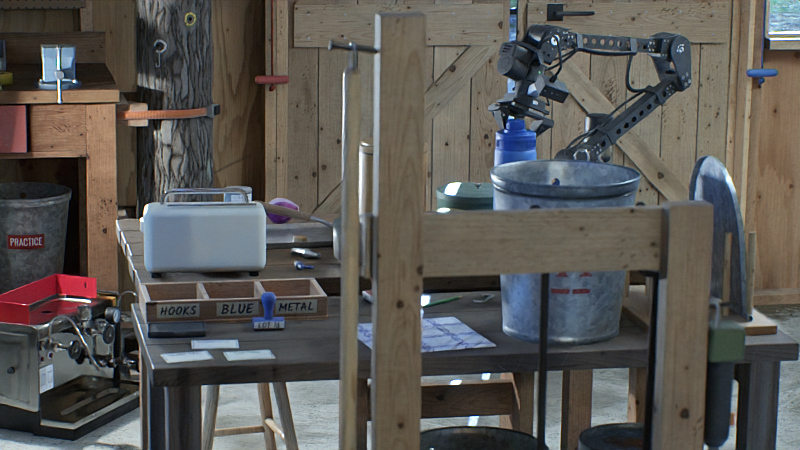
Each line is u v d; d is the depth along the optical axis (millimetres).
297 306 4337
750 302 4360
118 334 6302
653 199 7508
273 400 6322
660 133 7466
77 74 6625
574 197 4091
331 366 4043
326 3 7114
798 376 6654
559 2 7291
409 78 2867
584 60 7351
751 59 7363
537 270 3001
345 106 2872
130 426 6048
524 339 4208
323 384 6497
